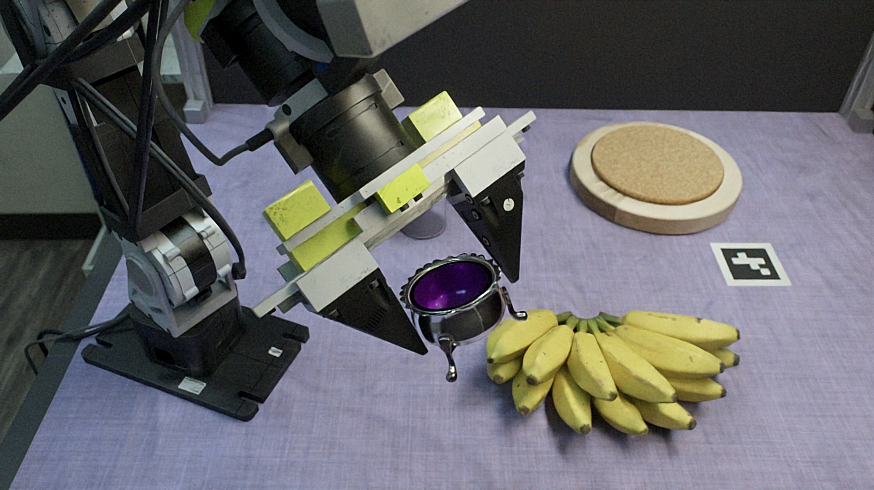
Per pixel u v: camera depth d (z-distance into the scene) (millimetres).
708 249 940
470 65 1136
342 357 803
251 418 741
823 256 932
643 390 696
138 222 618
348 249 405
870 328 843
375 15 289
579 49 1117
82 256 2103
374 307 415
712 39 1104
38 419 745
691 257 928
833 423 747
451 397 765
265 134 403
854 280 900
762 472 705
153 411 749
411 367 794
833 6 1069
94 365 790
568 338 751
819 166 1076
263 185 1030
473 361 801
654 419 720
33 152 1955
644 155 1026
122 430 732
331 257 402
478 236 463
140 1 424
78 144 620
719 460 714
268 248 933
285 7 359
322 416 746
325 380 780
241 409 739
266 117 1160
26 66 558
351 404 757
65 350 811
